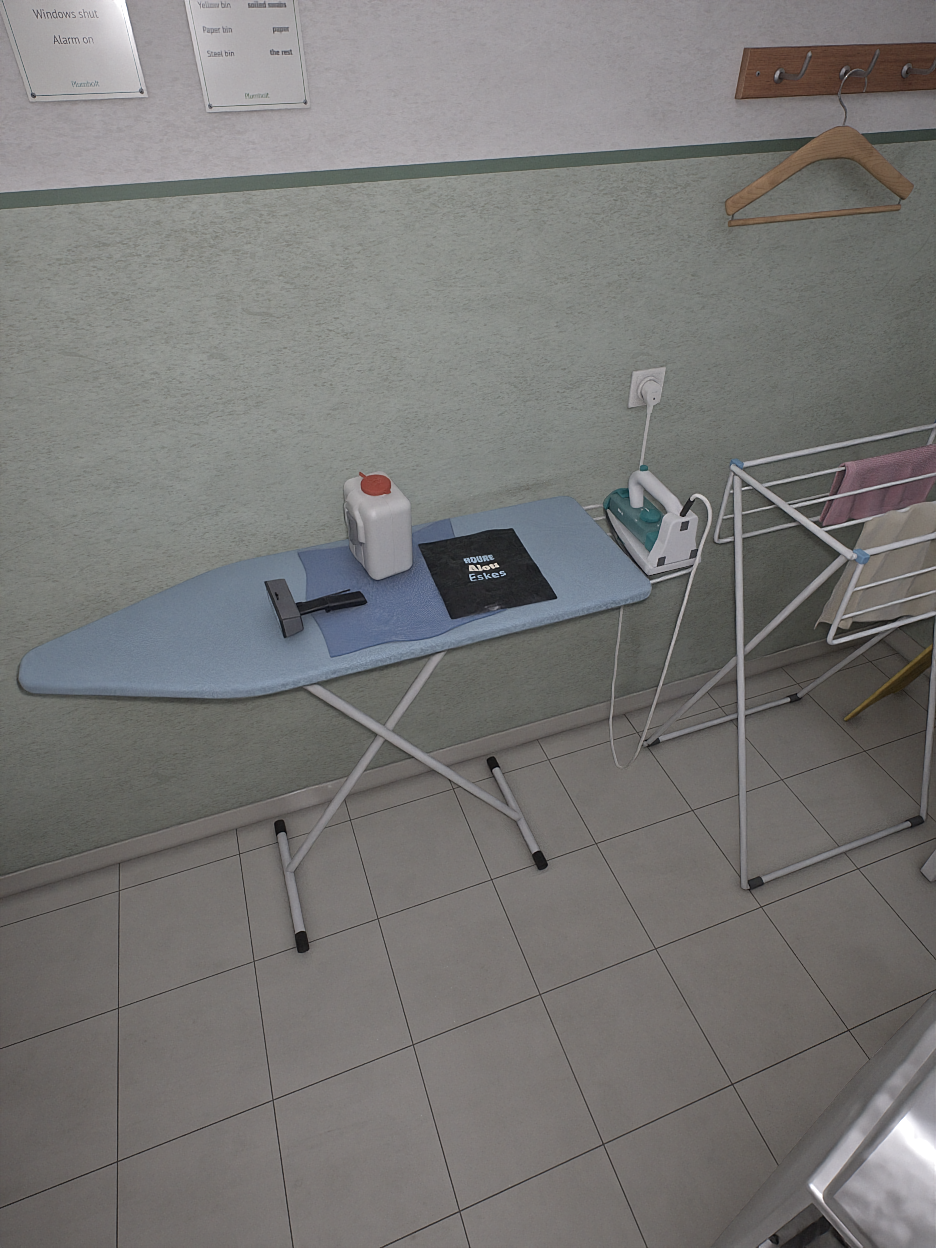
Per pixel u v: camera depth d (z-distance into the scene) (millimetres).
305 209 1135
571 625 1949
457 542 1460
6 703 1492
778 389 1694
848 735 2204
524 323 1376
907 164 1452
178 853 1914
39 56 924
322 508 1469
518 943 1723
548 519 1529
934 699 1841
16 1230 1325
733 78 1237
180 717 1674
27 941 1736
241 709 1724
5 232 1024
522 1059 1533
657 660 2180
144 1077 1513
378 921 1767
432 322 1314
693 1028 1577
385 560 1329
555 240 1300
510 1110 1462
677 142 1270
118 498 1312
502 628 1274
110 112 985
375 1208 1345
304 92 1040
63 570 1359
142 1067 1527
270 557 1431
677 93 1221
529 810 2008
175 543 1404
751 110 1280
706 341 1543
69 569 1362
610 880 1845
